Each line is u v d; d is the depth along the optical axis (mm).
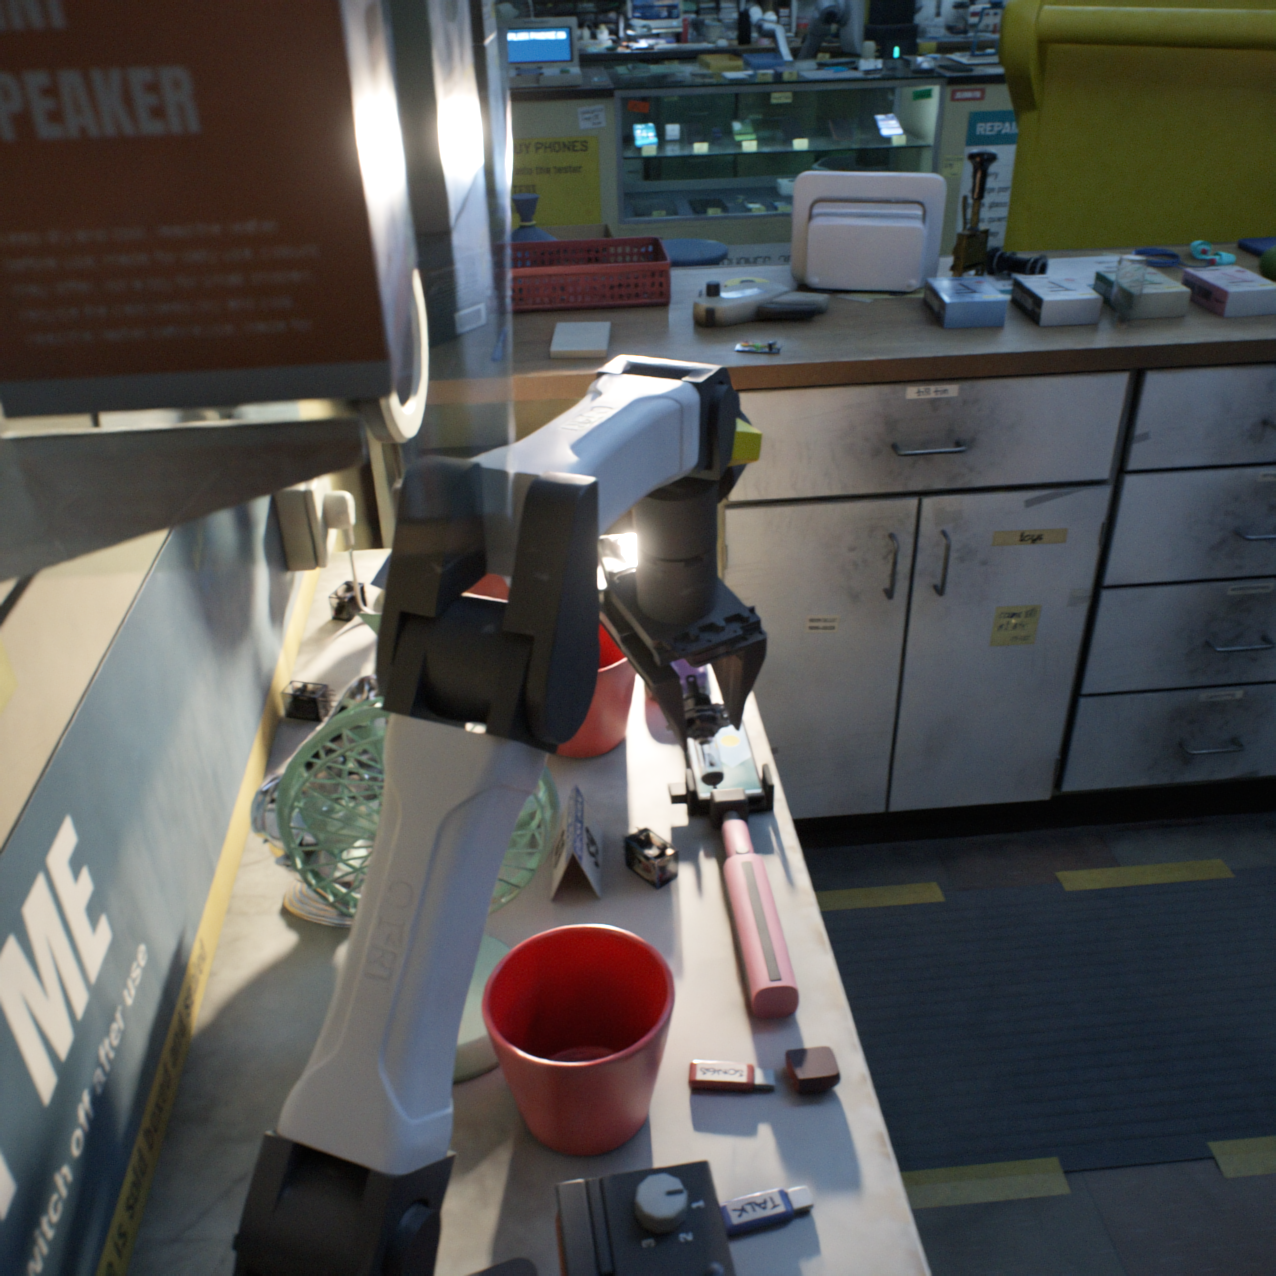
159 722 766
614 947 732
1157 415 1796
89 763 649
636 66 4483
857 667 1983
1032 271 1984
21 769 559
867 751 2076
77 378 281
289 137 260
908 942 2000
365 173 266
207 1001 814
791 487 1803
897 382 1734
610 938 731
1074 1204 1603
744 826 918
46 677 593
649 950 716
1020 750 2106
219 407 289
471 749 555
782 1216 666
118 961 671
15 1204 533
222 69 252
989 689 2031
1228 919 2027
